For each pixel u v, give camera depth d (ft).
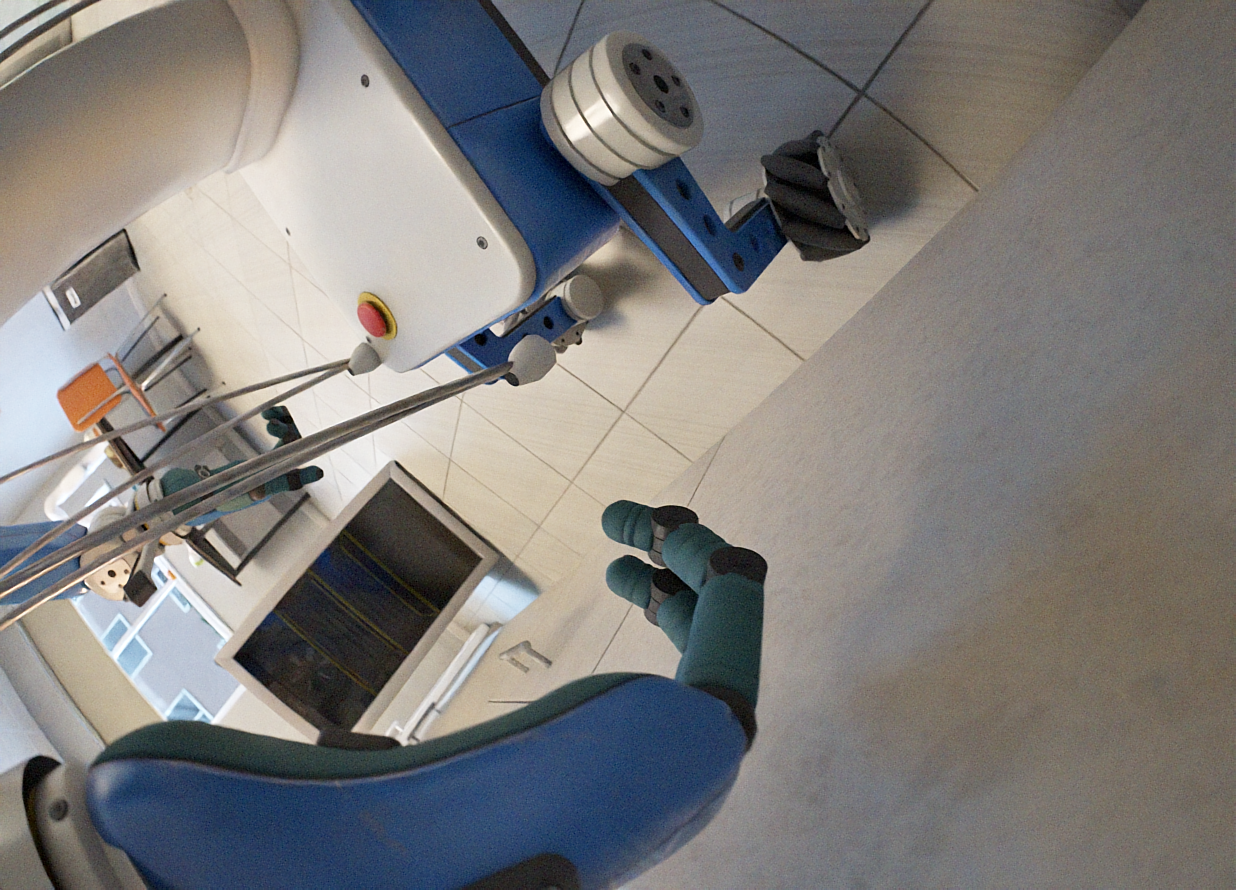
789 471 1.015
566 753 0.211
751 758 0.488
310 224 1.157
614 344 2.531
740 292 1.158
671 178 1.014
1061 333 0.434
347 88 0.789
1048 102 0.932
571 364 2.789
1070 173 0.538
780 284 1.874
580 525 4.041
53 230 0.526
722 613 0.367
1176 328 0.262
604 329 2.493
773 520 0.924
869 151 1.364
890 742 0.341
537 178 0.951
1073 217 0.493
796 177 1.244
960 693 0.312
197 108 0.661
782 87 1.355
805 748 0.428
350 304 1.322
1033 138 0.725
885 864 0.249
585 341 2.615
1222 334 0.204
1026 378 0.463
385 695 4.224
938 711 0.320
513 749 0.211
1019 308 0.544
